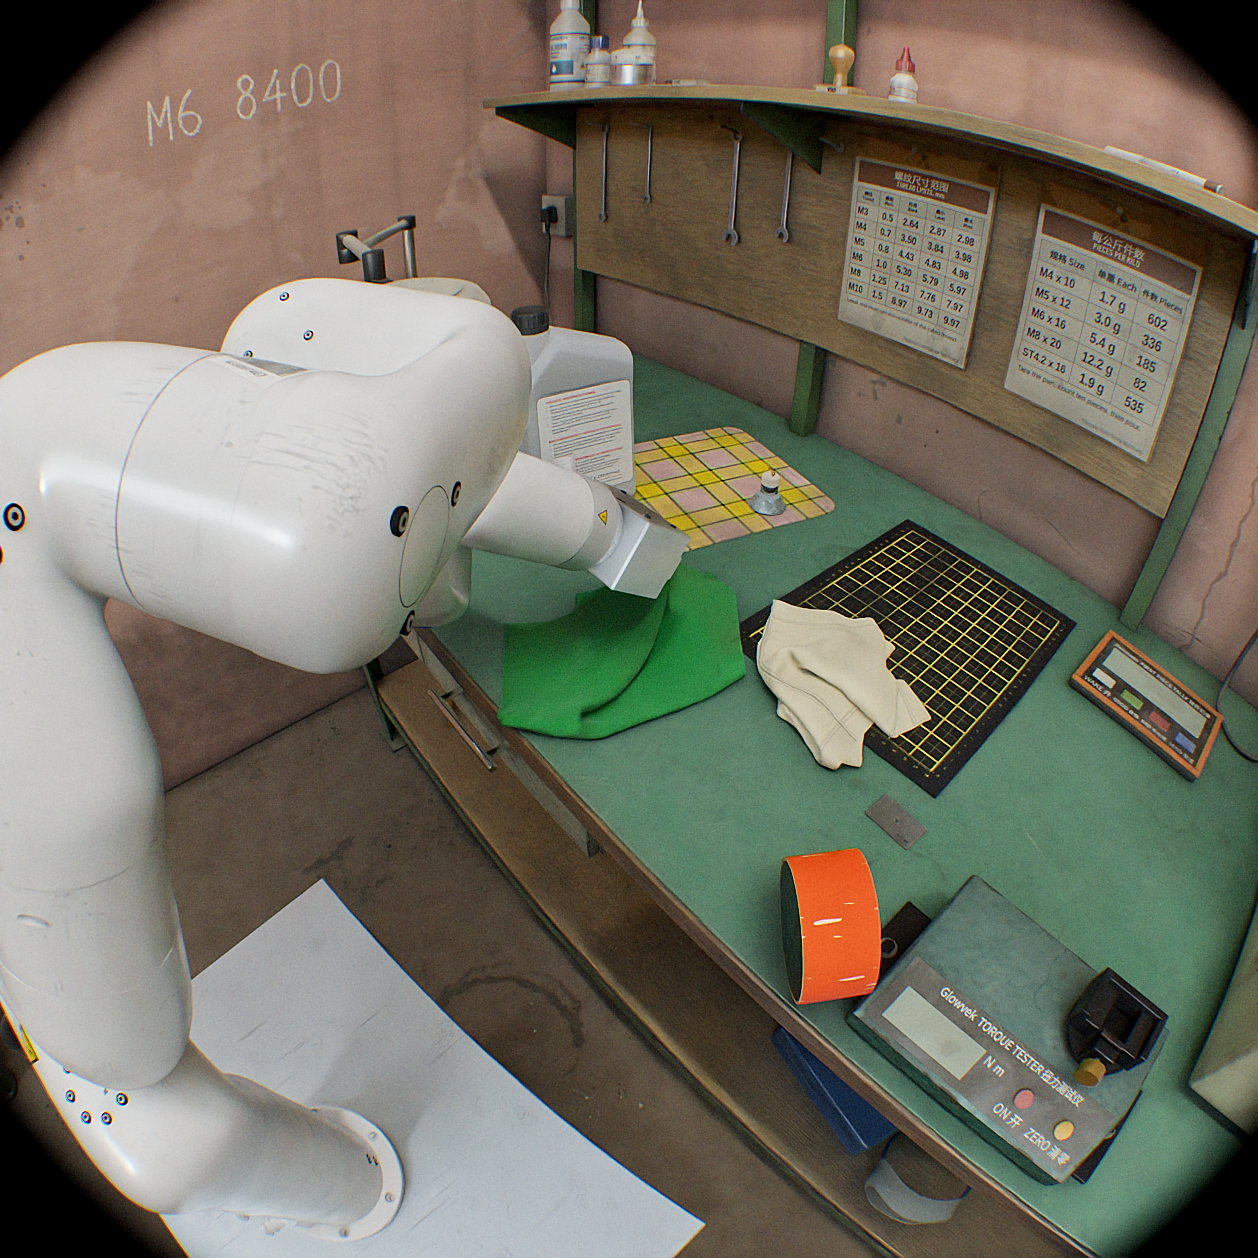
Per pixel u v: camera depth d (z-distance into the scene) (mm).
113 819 150
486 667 680
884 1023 394
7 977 139
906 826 547
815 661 645
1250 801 533
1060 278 612
